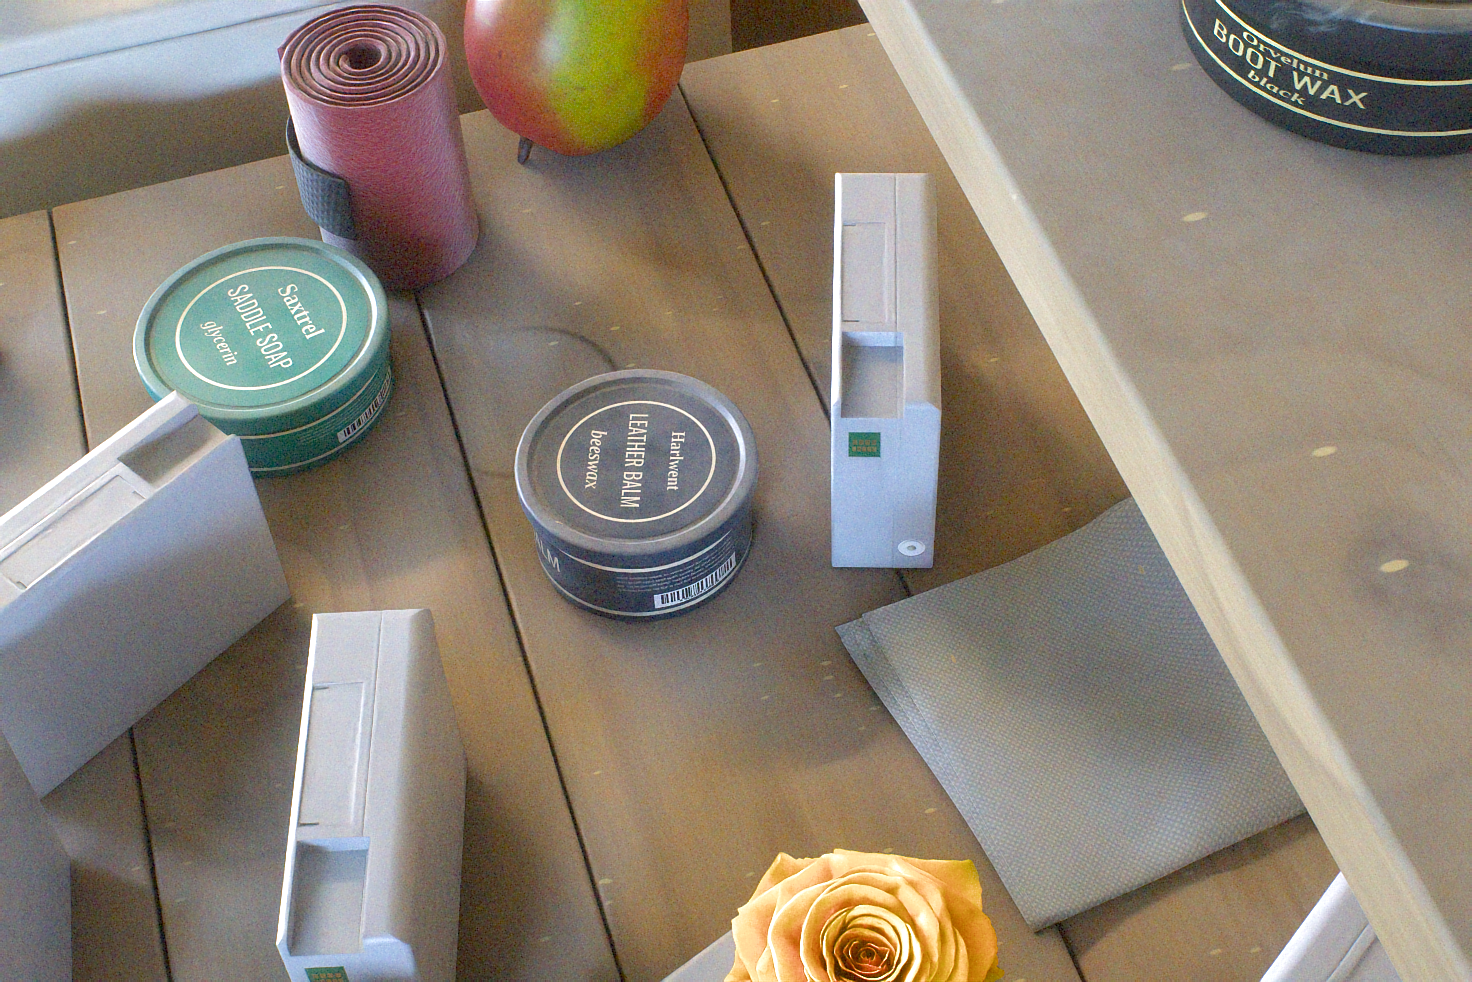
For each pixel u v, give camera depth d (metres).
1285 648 0.321
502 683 0.855
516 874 0.801
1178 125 0.394
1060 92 0.401
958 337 0.965
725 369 0.958
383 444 0.937
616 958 0.791
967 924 0.697
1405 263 0.370
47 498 0.793
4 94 1.087
